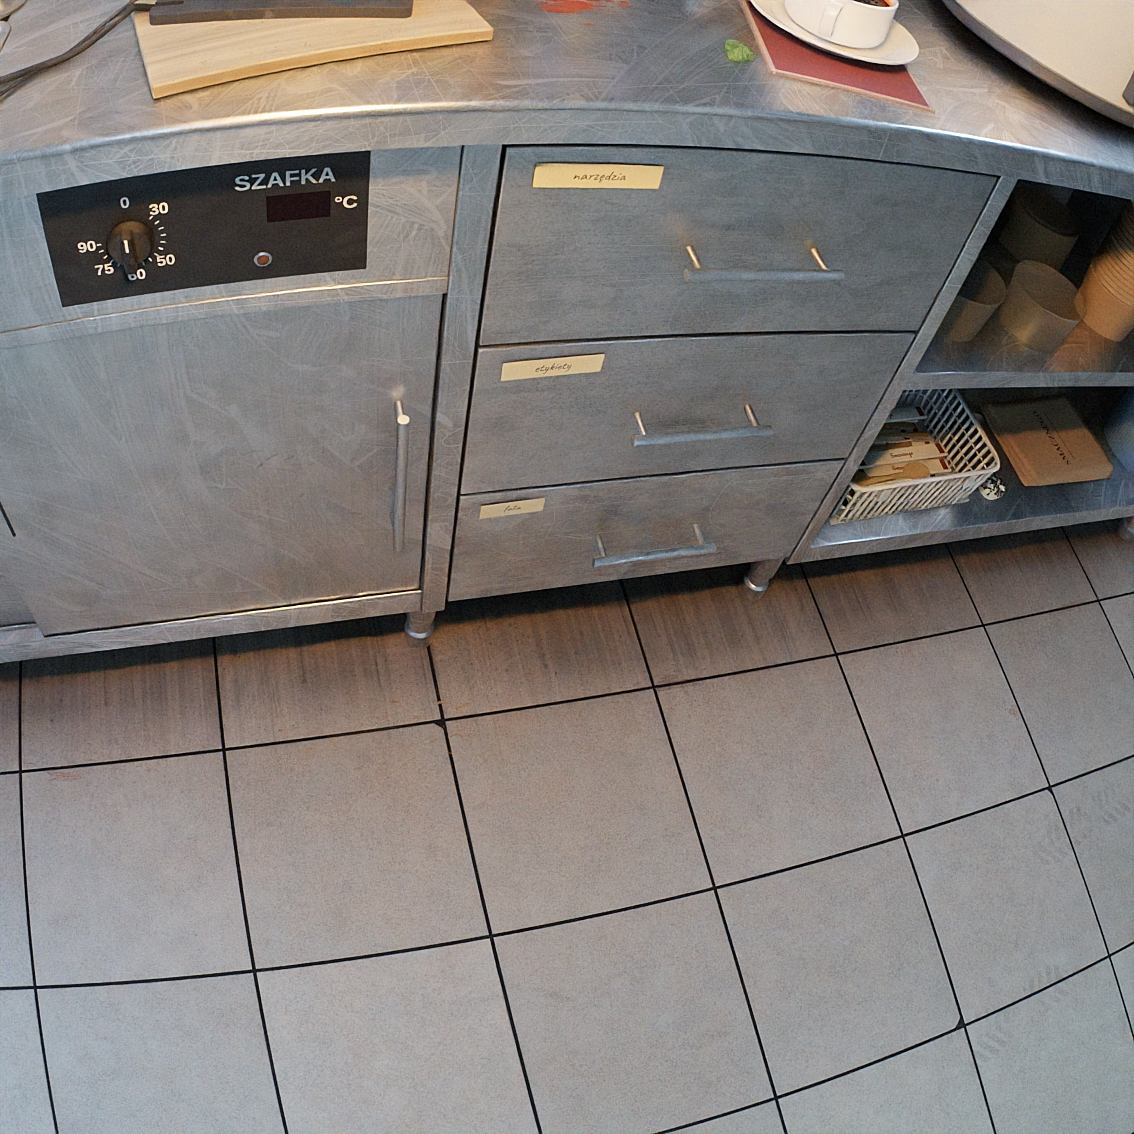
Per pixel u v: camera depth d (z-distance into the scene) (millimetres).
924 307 969
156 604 1106
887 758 1416
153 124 562
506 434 996
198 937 1123
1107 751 1480
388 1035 1100
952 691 1498
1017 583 1643
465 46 660
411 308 830
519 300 842
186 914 1136
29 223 629
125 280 706
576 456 1056
